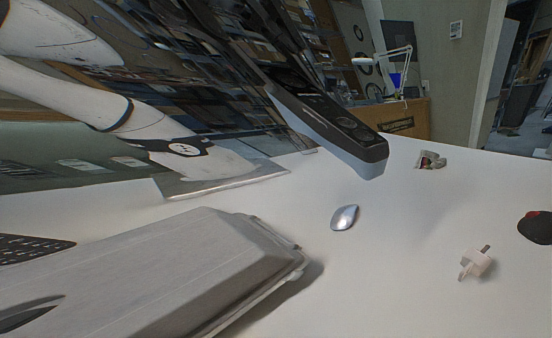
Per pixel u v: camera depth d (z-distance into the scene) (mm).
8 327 216
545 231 313
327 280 288
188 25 181
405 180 565
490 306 244
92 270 249
